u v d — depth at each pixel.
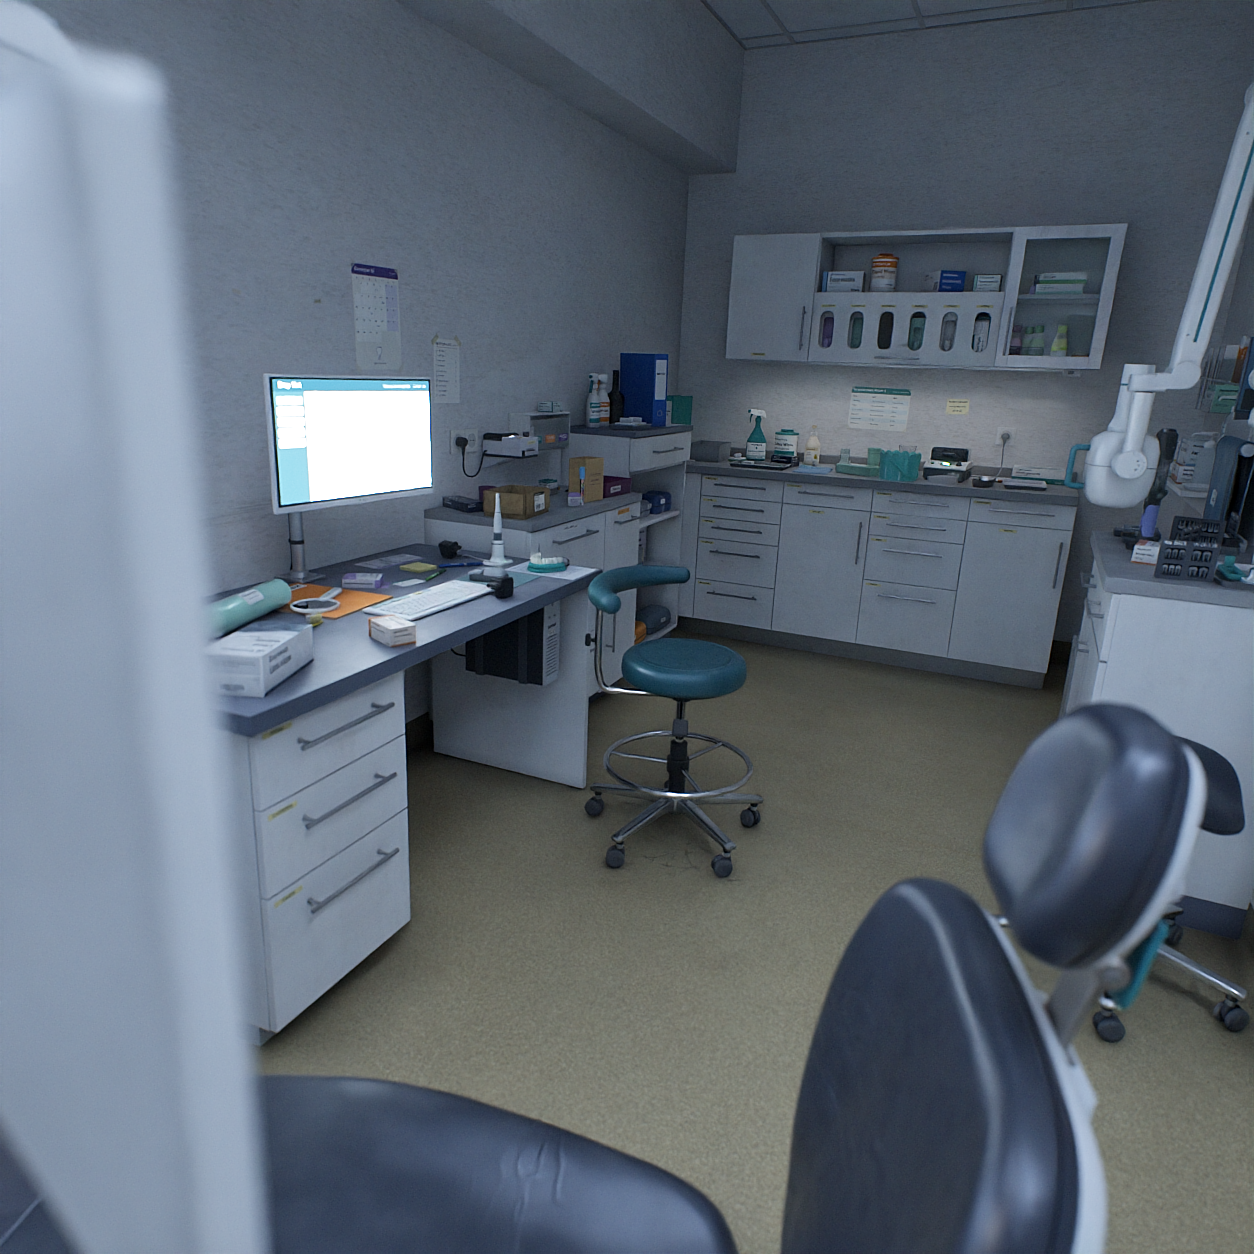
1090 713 0.692
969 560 4.036
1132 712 0.671
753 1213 1.504
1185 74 3.784
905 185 4.305
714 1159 1.601
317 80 2.380
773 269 4.331
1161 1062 1.882
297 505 2.156
